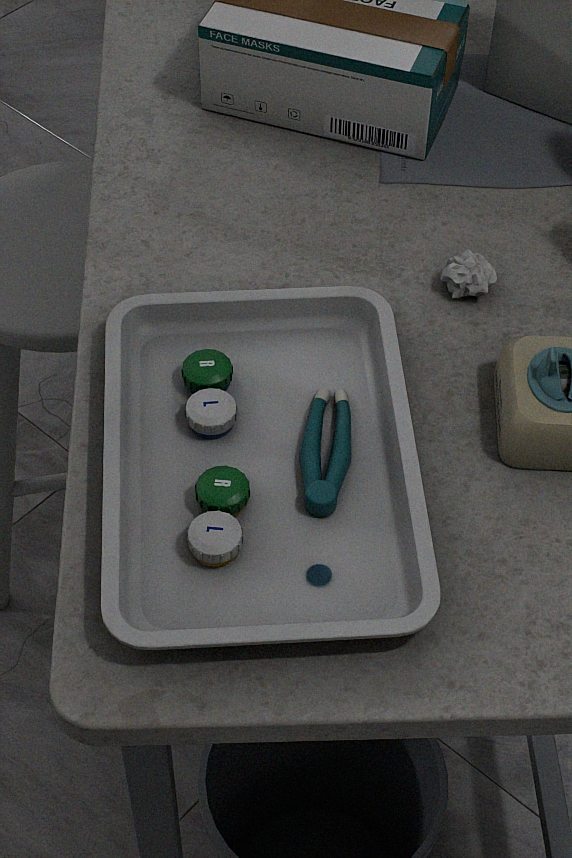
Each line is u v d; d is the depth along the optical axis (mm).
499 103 1182
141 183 1110
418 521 866
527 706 810
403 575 861
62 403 1962
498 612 852
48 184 1584
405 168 1125
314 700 811
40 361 2014
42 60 2491
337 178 1117
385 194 1105
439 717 805
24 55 2500
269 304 996
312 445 914
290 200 1099
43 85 2443
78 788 1584
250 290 998
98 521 893
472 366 985
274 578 861
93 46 2520
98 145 1140
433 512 901
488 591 862
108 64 1213
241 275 1043
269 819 1552
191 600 850
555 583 866
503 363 943
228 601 850
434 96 1088
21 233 1532
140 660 827
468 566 874
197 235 1071
